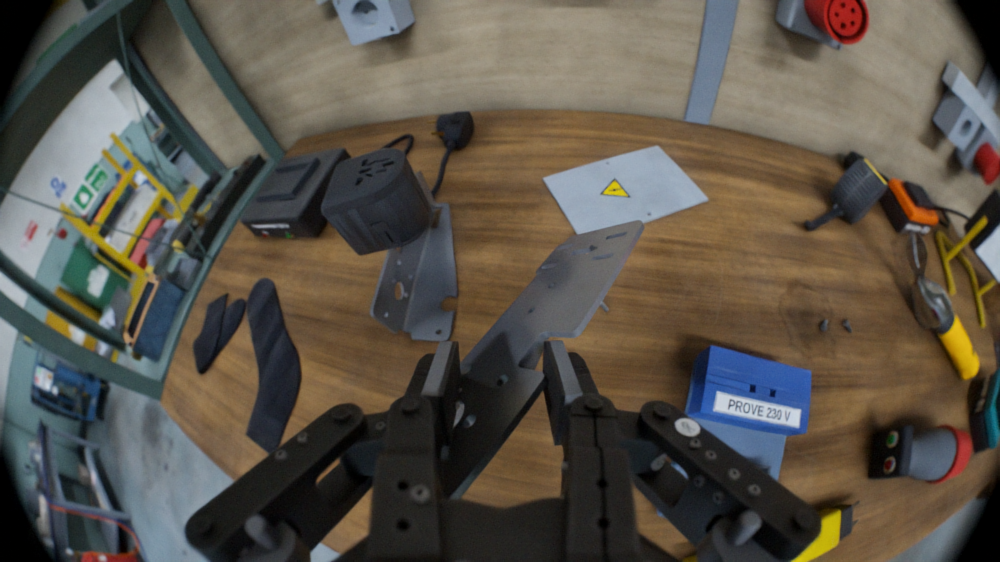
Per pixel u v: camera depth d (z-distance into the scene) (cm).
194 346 29.9
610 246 14.4
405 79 40.9
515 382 10.3
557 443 9.3
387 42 35.2
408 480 5.1
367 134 47.0
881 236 22.9
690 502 5.6
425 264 30.8
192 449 109.6
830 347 19.5
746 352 21.7
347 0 25.0
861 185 20.4
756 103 30.8
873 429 14.1
